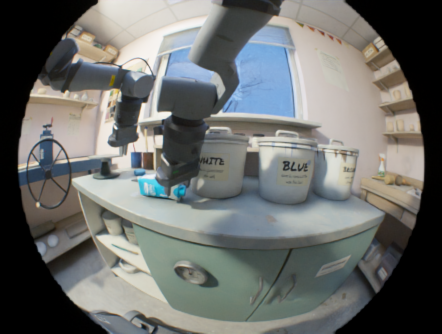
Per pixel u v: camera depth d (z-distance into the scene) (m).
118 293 0.328
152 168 0.797
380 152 0.556
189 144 0.238
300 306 0.227
